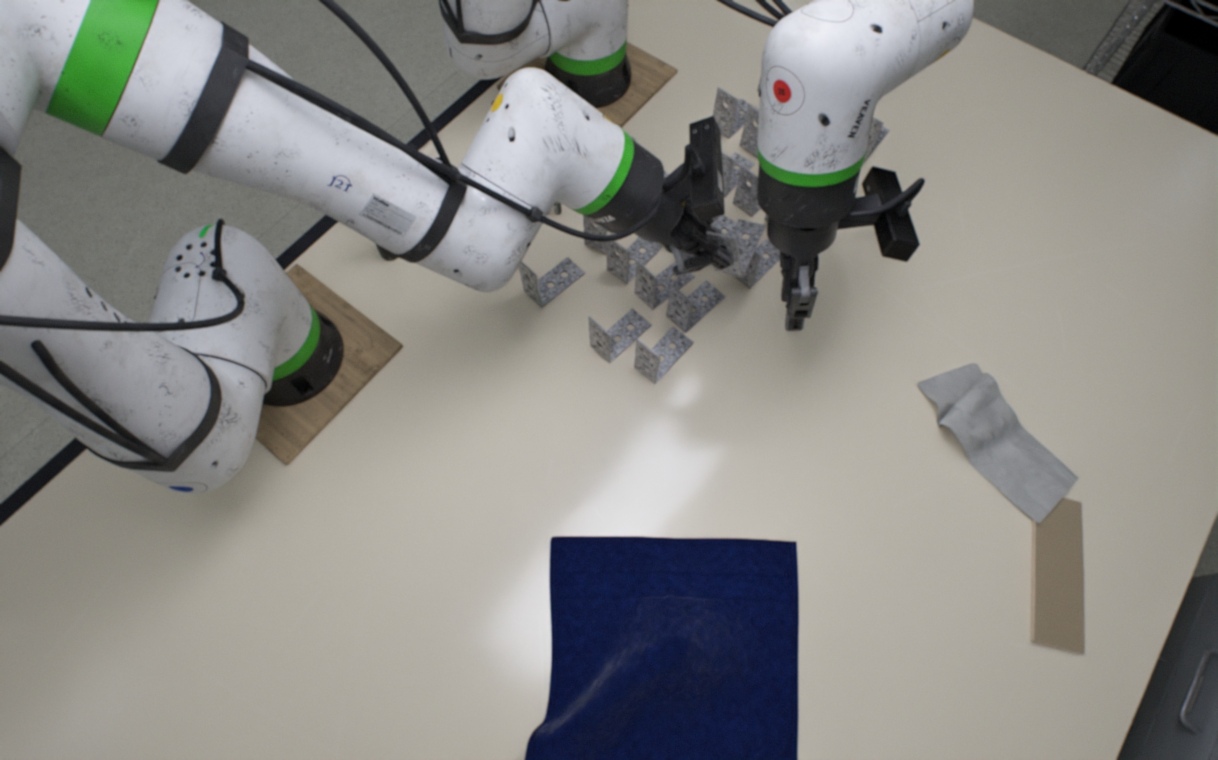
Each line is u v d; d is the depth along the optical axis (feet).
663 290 3.445
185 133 1.668
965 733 2.680
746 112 3.916
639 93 3.934
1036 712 2.712
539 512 3.011
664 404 3.217
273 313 2.633
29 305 1.491
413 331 3.353
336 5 1.640
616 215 2.493
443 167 2.049
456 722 2.679
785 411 3.209
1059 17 7.710
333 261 3.506
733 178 3.727
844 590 2.893
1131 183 3.766
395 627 2.816
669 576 2.880
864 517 3.016
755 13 2.226
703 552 2.937
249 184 1.893
